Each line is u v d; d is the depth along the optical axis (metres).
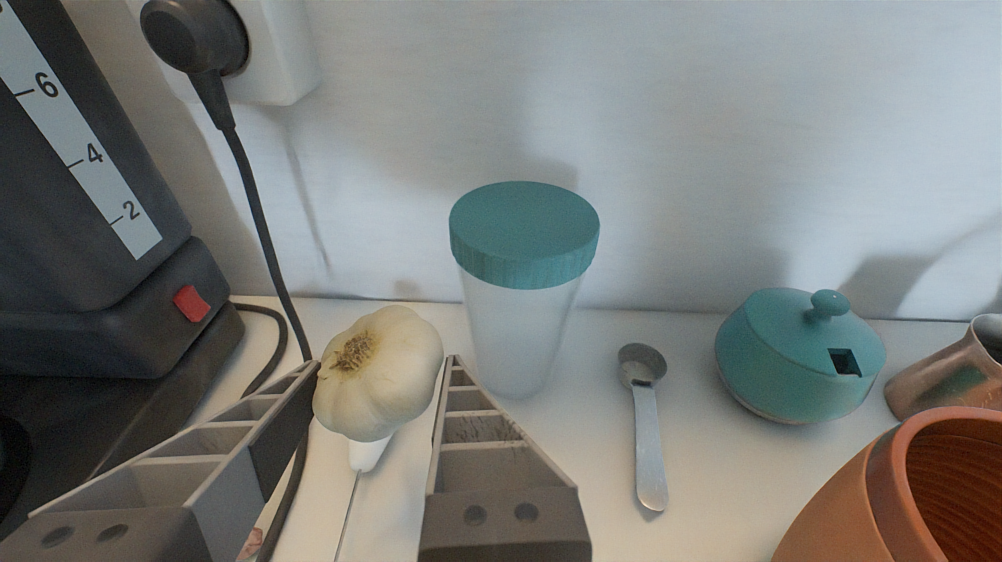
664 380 0.300
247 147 0.278
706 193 0.285
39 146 0.175
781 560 0.170
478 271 0.202
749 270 0.329
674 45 0.226
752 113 0.248
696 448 0.259
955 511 0.161
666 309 0.362
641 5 0.214
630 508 0.231
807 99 0.241
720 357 0.275
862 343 0.234
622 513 0.229
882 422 0.275
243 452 0.101
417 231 0.318
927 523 0.169
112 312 0.214
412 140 0.269
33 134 0.173
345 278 0.355
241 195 0.303
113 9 0.227
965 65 0.226
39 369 0.238
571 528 0.076
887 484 0.120
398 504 0.231
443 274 0.347
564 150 0.269
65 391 0.242
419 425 0.270
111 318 0.213
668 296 0.352
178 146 0.279
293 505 0.230
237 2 0.187
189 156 0.284
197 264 0.268
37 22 0.173
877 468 0.127
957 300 0.340
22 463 0.205
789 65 0.230
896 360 0.317
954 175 0.268
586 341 0.329
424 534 0.076
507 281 0.198
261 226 0.243
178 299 0.248
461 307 0.359
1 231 0.171
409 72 0.241
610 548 0.215
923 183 0.273
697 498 0.236
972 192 0.276
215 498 0.090
